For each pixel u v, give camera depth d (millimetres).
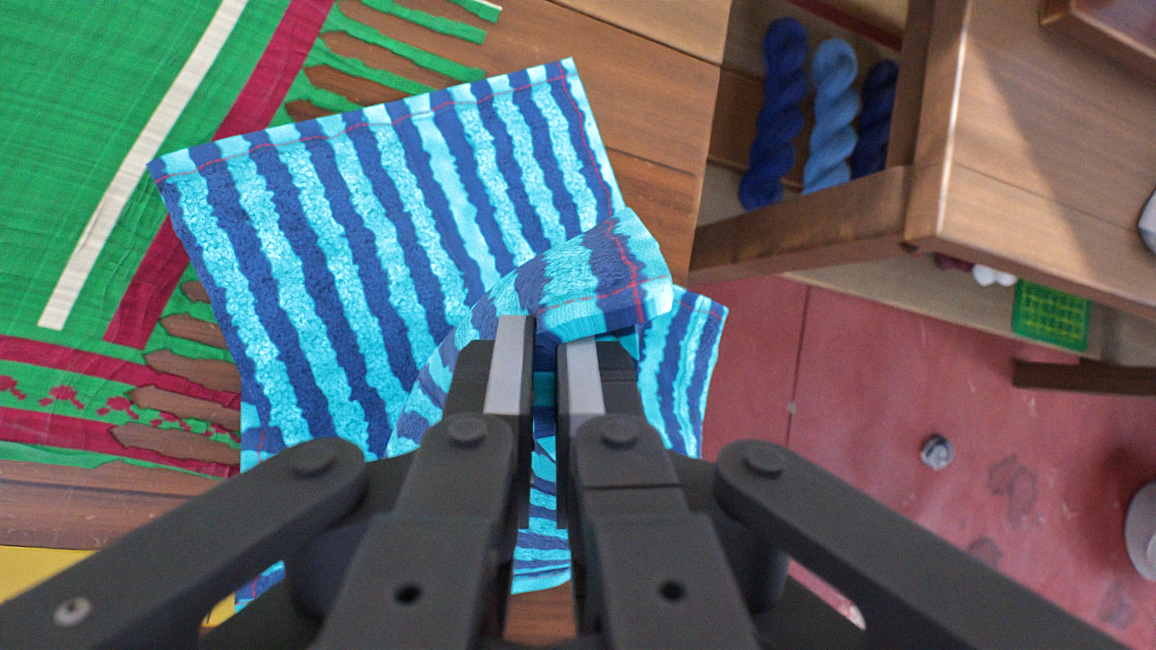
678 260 305
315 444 81
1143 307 541
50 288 218
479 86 267
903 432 1405
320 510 75
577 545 91
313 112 249
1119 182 518
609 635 56
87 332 221
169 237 230
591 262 129
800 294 1315
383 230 243
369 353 241
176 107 232
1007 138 473
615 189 289
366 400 242
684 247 306
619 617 56
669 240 303
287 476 78
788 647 82
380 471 87
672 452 93
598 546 63
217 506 73
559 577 271
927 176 465
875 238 545
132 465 226
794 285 1310
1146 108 533
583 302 116
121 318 225
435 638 53
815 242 610
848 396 1353
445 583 58
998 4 473
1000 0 474
